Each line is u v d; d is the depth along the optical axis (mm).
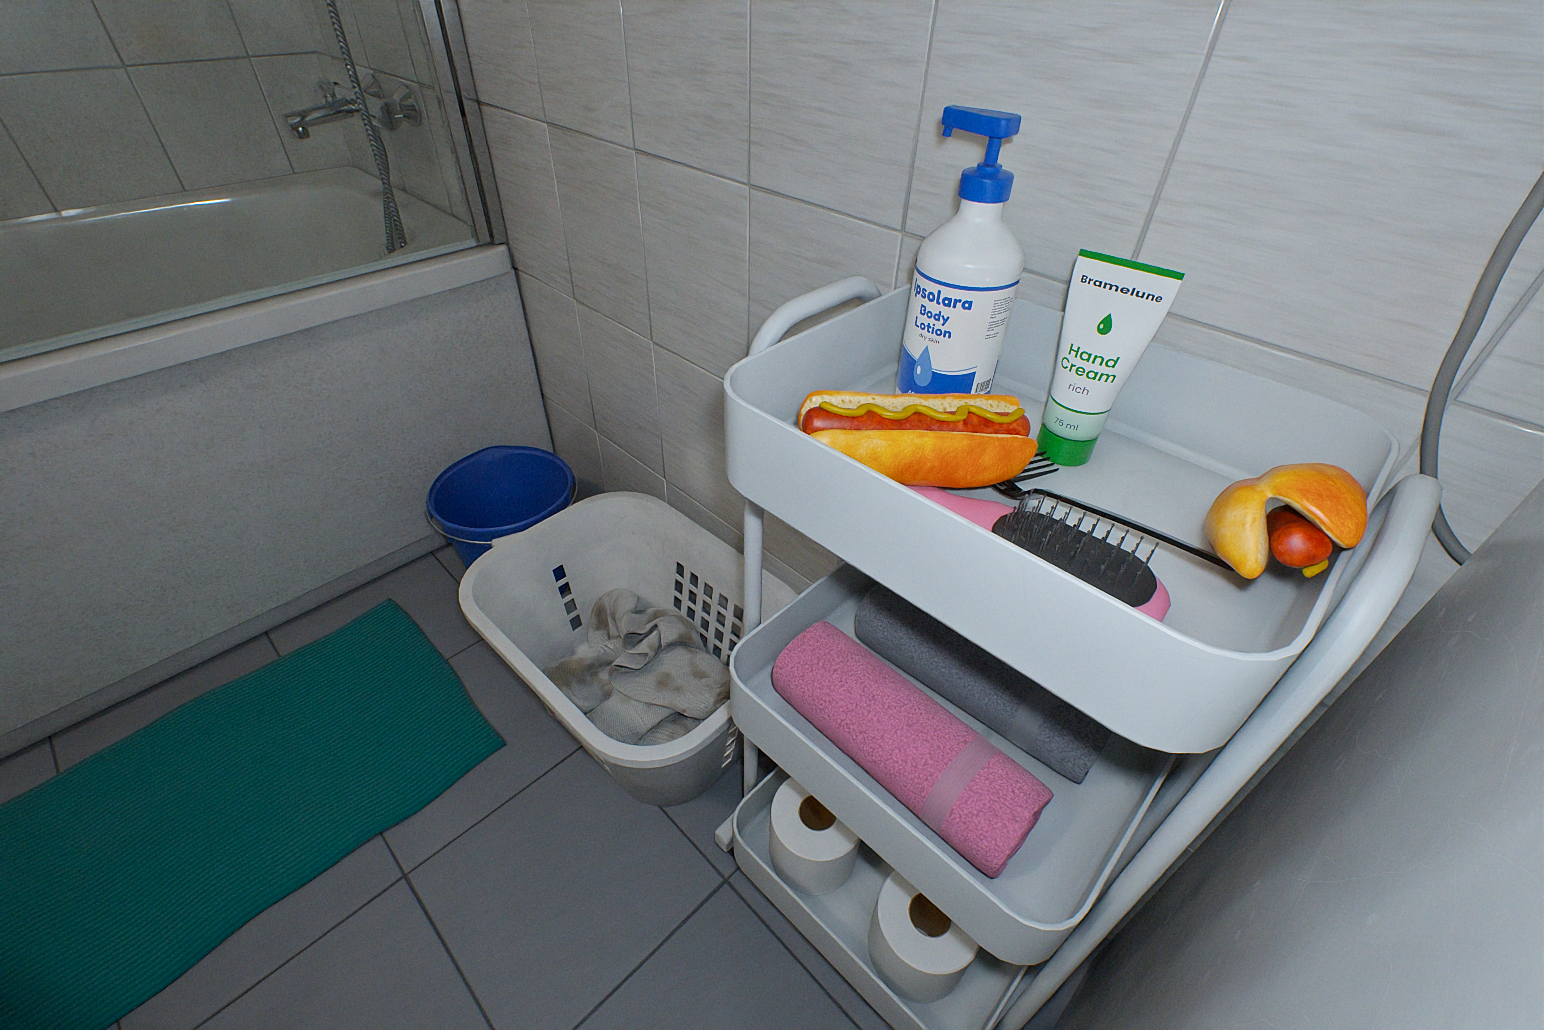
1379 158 390
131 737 1060
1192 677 289
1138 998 490
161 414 952
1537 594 280
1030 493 414
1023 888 547
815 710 608
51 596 962
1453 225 381
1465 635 329
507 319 1246
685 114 759
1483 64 349
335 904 893
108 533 974
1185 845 408
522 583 1085
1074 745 574
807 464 399
